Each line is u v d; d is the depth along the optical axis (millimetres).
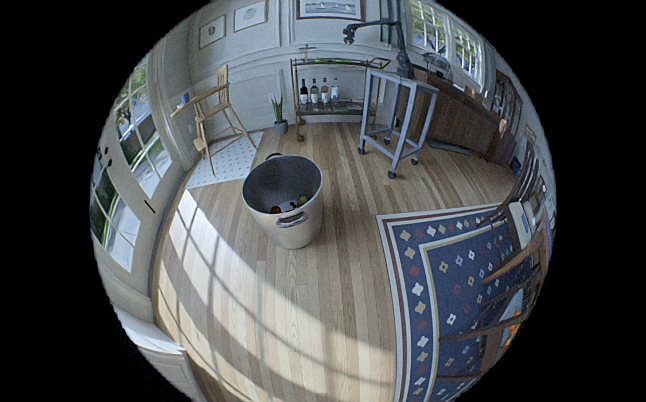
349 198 1108
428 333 537
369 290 752
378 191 1144
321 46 1019
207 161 1461
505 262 466
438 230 931
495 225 895
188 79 877
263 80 1290
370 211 1044
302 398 330
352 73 1304
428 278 748
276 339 590
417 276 765
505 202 552
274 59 1090
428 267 788
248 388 323
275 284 778
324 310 699
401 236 924
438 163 1387
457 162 1441
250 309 681
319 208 775
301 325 648
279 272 819
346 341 589
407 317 629
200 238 919
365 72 1273
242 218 1022
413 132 1404
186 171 1395
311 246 911
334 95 1384
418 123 1295
